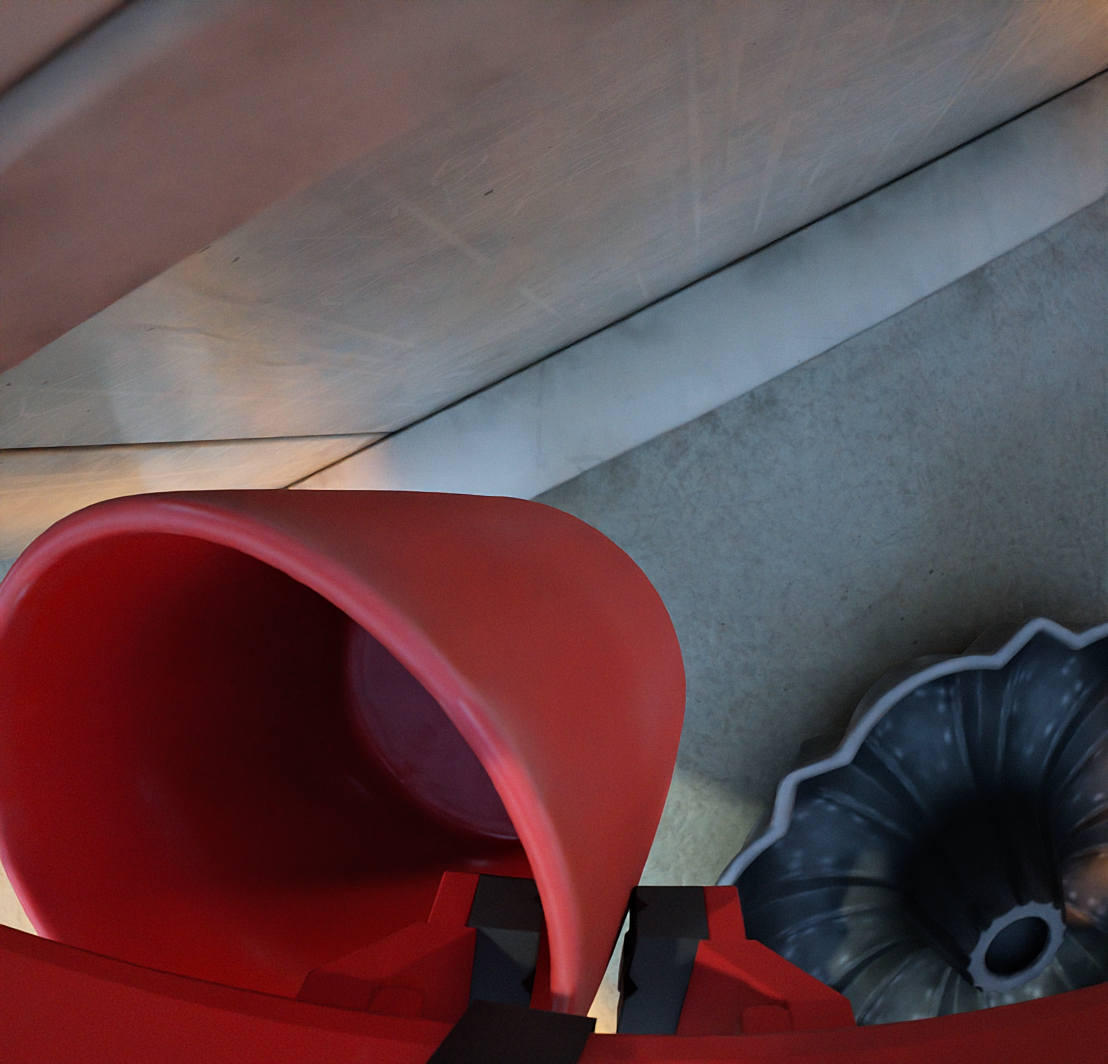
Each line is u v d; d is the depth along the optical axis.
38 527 0.282
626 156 0.187
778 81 0.178
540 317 0.323
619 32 0.127
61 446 0.213
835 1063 0.071
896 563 0.383
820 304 0.395
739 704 0.400
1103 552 0.353
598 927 0.106
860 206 0.390
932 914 0.319
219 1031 0.081
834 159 0.282
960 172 0.376
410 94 0.075
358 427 0.379
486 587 0.127
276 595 0.195
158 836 0.175
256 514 0.118
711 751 0.403
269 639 0.201
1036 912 0.271
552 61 0.128
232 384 0.224
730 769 0.400
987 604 0.370
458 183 0.161
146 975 0.089
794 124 0.218
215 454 0.299
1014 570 0.366
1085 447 0.357
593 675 0.132
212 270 0.149
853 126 0.247
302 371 0.244
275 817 0.195
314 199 0.140
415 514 0.143
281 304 0.182
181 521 0.121
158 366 0.184
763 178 0.264
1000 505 0.369
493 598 0.126
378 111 0.075
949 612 0.375
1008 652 0.283
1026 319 0.367
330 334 0.221
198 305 0.161
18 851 0.154
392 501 0.148
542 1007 0.127
